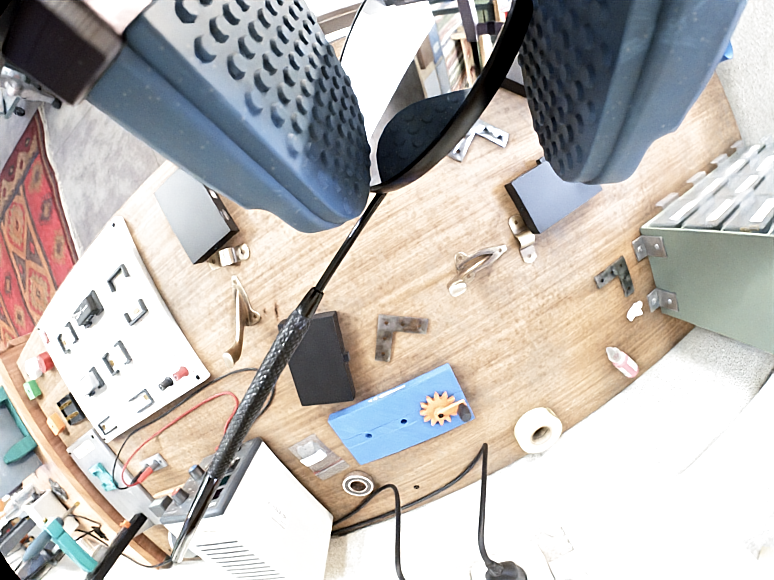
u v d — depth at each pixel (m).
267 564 0.258
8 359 0.331
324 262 0.347
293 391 0.375
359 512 0.422
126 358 0.330
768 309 0.184
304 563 0.288
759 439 0.183
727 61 0.286
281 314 0.355
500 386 0.389
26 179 1.000
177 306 0.346
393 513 0.418
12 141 0.926
